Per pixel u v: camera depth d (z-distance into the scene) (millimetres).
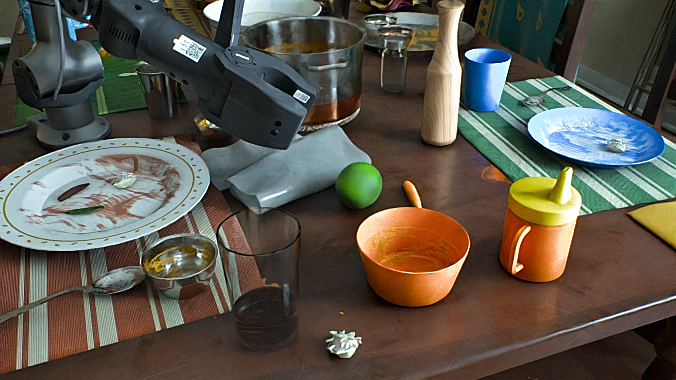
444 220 656
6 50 2127
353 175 733
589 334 606
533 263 635
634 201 782
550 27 1324
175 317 605
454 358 560
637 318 623
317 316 608
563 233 617
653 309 625
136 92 1100
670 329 863
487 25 1567
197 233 727
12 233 691
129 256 690
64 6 757
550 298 629
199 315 608
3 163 880
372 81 1144
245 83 700
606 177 834
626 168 855
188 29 733
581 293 635
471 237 720
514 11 1452
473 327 594
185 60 719
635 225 739
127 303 623
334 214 763
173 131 967
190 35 726
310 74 910
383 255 678
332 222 748
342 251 698
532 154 892
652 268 669
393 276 583
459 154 896
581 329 597
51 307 619
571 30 1263
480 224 743
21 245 666
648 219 739
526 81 1136
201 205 779
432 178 837
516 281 652
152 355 565
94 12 744
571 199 616
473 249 700
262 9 1323
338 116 964
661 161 872
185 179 796
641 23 2742
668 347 874
